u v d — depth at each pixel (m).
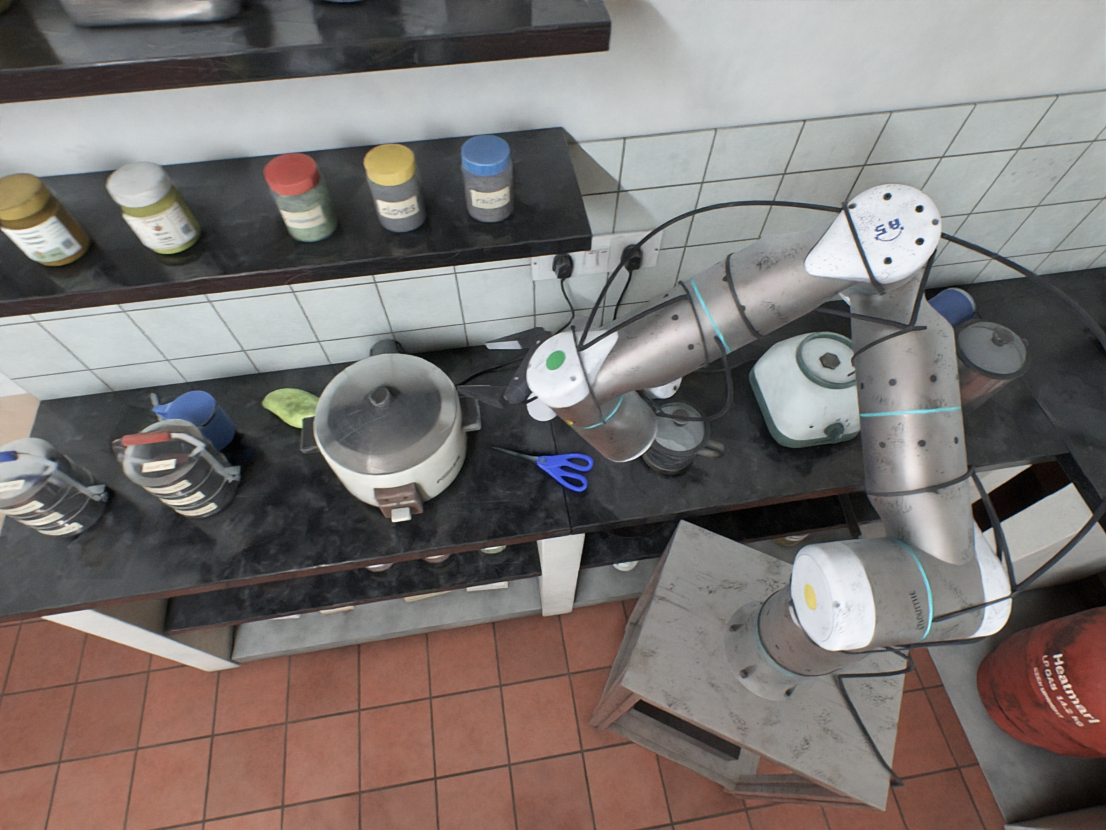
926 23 0.898
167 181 0.747
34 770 1.653
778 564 1.104
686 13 0.831
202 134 0.867
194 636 1.559
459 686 1.764
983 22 0.912
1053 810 1.613
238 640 1.759
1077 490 1.232
